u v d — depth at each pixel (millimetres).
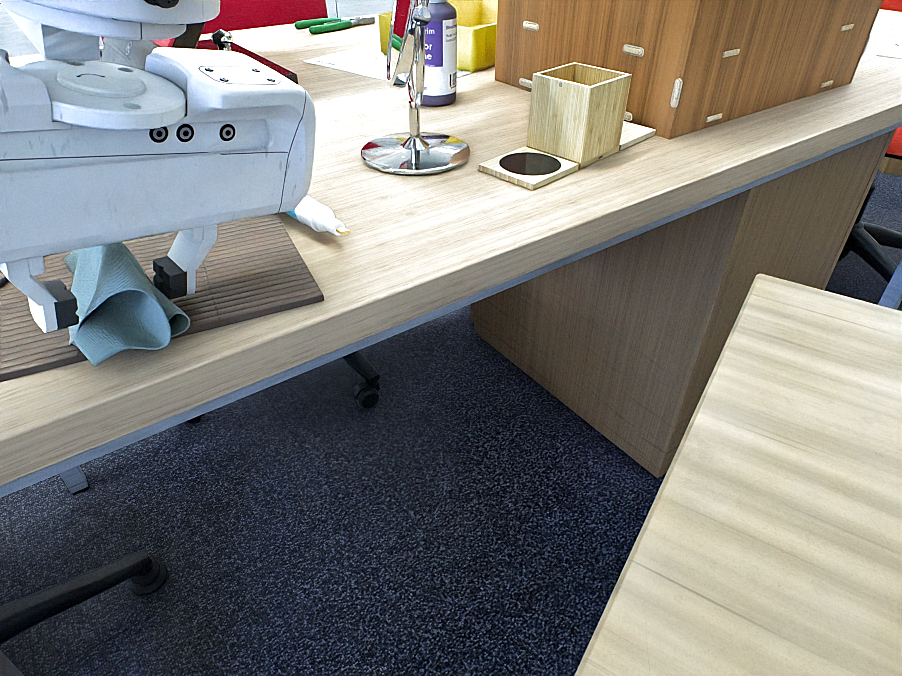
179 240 322
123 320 304
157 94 253
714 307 914
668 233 930
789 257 996
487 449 1217
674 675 154
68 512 1093
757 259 923
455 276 371
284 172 318
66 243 254
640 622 165
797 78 635
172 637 913
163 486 1141
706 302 918
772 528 189
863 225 1687
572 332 1206
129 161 255
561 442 1233
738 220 827
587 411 1258
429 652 897
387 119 599
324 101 647
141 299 304
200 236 311
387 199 448
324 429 1260
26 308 326
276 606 953
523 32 653
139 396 284
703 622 165
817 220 988
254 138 297
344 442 1231
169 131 263
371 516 1088
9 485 309
